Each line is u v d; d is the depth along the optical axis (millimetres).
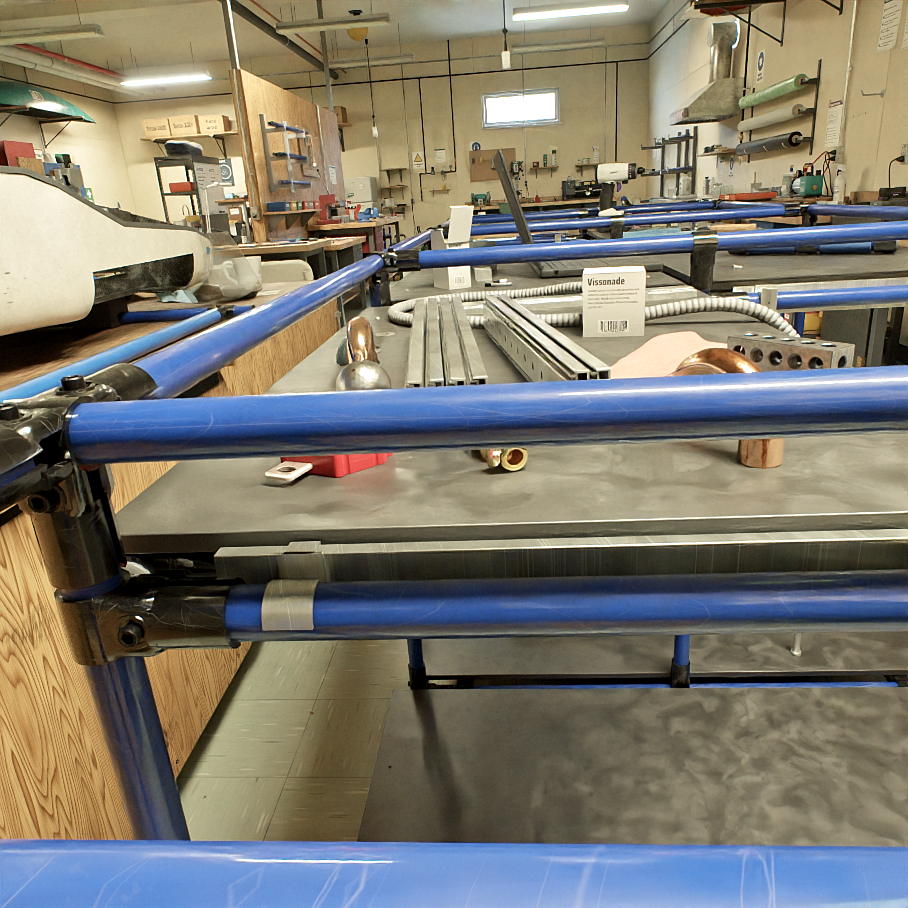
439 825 1075
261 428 296
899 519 337
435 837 1055
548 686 1384
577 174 11187
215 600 331
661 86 9845
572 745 1212
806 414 279
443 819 1085
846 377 280
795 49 5341
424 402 292
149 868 87
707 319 834
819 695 1289
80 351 1426
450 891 81
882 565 332
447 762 1194
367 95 10993
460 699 1342
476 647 1493
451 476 416
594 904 79
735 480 384
